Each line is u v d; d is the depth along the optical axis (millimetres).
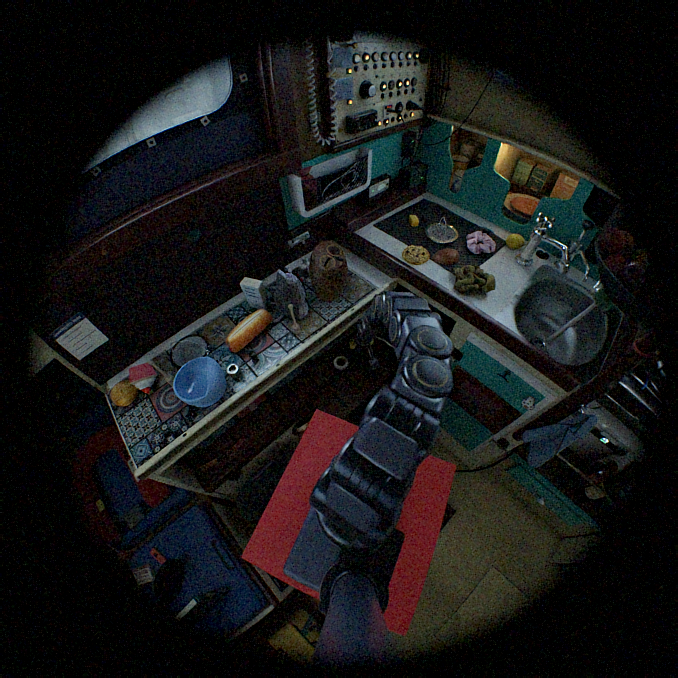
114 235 516
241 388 692
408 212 1043
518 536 1167
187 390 674
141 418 650
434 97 872
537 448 840
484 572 1097
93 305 568
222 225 690
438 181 1066
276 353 748
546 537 1152
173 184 586
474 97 777
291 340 770
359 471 259
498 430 943
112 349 668
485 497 1275
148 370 668
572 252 807
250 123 615
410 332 355
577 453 1073
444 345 332
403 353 342
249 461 914
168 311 727
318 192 792
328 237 993
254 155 669
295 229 868
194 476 843
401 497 246
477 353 818
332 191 822
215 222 671
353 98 697
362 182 892
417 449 253
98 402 1030
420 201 1088
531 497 1174
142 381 654
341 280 794
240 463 875
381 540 266
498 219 982
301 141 704
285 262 928
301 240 896
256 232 775
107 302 592
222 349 759
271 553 499
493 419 929
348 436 624
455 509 1253
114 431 925
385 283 885
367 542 273
